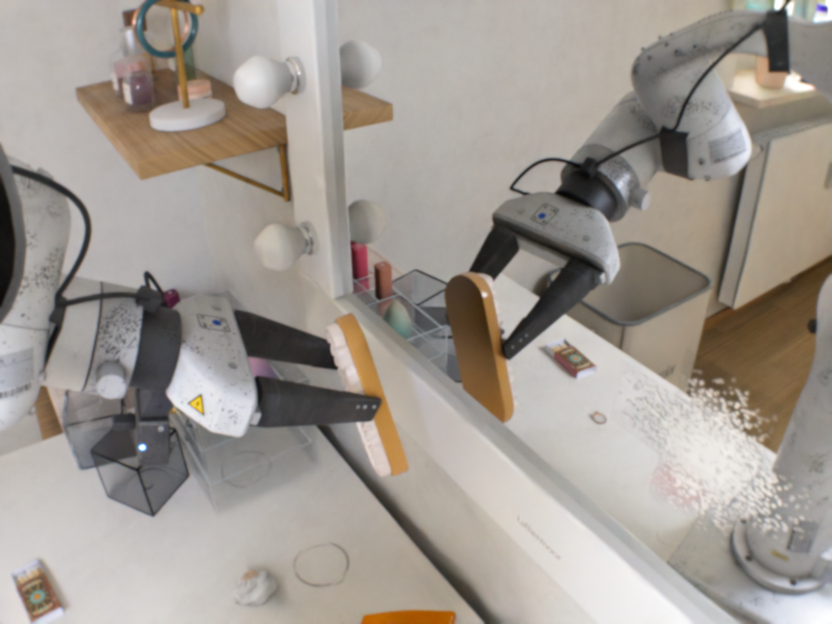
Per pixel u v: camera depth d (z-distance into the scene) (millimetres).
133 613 677
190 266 1232
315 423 504
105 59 989
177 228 1186
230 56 859
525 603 636
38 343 348
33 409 358
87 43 963
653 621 405
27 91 943
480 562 690
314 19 545
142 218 1141
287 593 706
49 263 346
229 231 1088
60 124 994
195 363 448
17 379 335
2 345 325
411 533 824
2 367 326
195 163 682
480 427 528
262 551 753
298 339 555
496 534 643
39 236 336
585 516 451
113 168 1074
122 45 765
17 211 128
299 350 560
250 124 730
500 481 516
